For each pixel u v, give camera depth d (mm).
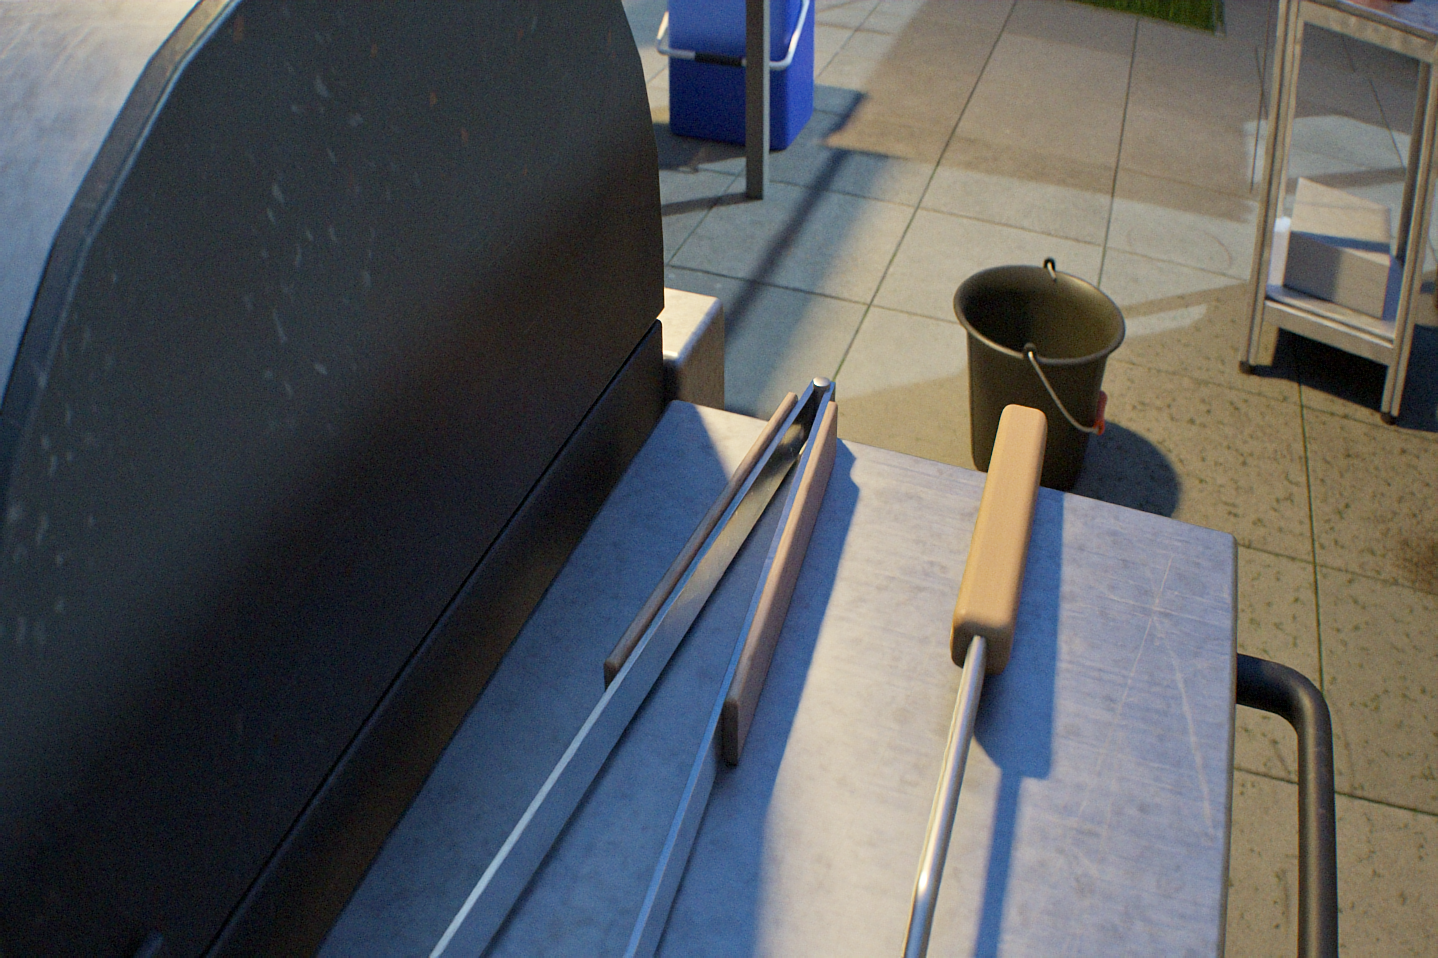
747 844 432
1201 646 502
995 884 415
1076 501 580
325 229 378
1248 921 1520
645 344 648
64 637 289
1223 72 4198
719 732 449
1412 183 2596
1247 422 2434
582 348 575
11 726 272
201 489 338
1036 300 2348
